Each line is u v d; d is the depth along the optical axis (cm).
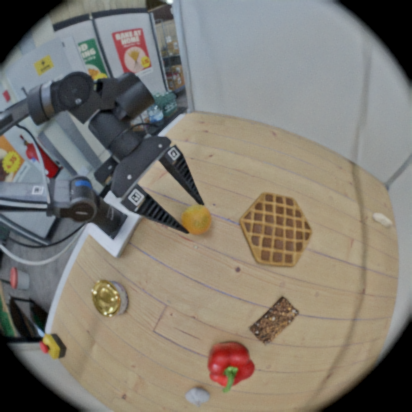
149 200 21.7
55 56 23.0
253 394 9.6
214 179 39.1
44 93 6.5
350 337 10.7
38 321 48.3
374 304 12.3
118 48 90.3
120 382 11.5
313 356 12.2
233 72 39.2
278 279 24.7
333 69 18.9
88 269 28.4
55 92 7.8
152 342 19.6
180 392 11.7
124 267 28.8
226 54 33.5
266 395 8.6
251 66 34.3
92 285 26.2
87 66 75.8
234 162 41.8
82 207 20.2
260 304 22.6
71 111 11.0
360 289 17.2
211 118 56.6
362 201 29.8
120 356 16.6
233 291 24.8
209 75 43.7
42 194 14.5
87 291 25.2
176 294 25.4
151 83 172.1
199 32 27.8
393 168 22.8
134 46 105.4
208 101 55.1
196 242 30.9
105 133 16.1
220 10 17.7
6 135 32.4
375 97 13.8
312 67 23.3
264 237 28.3
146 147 21.0
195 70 43.5
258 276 25.7
